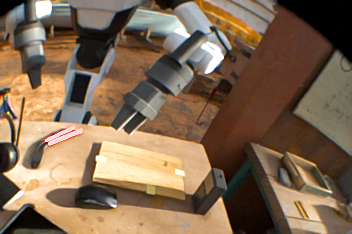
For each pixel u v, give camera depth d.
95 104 2.113
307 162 0.879
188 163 0.724
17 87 1.979
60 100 2.009
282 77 0.572
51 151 0.584
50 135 0.615
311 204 0.776
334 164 1.012
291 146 0.910
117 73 2.699
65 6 2.213
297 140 0.874
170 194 0.613
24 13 0.299
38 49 0.395
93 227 0.507
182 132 2.261
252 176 1.099
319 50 0.432
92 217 0.519
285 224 0.659
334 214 0.832
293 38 0.423
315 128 0.798
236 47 0.899
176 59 0.366
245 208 1.364
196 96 2.923
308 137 0.851
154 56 3.655
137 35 3.879
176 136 2.185
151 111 0.470
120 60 3.055
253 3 5.317
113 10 0.488
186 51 0.356
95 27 0.565
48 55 2.651
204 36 0.337
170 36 0.374
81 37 0.635
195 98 2.880
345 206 0.956
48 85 2.125
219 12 4.415
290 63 0.515
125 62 3.042
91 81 0.784
